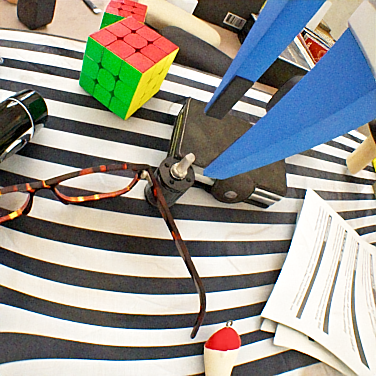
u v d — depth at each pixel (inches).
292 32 3.64
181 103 10.77
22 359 3.91
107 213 7.22
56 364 4.05
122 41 8.16
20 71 8.90
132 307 5.79
